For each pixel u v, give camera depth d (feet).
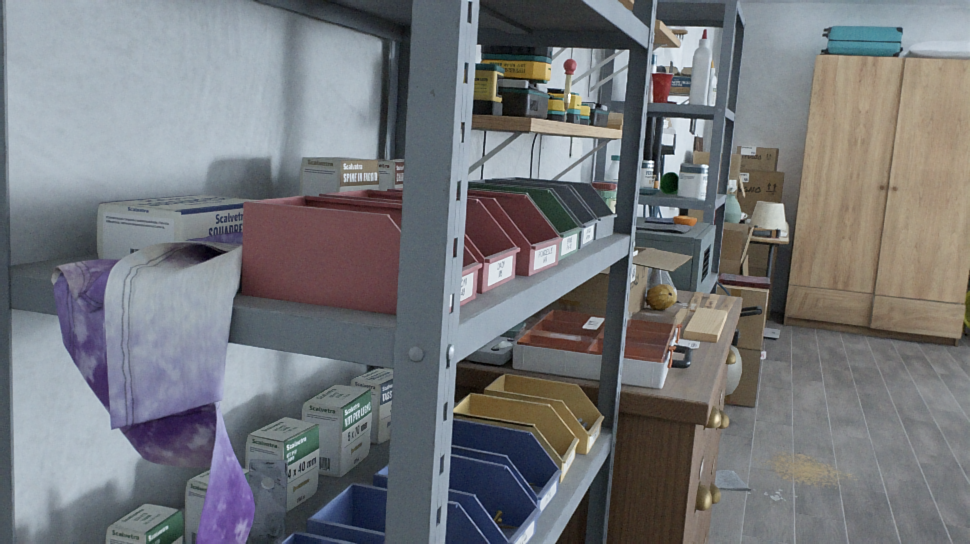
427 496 2.100
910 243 21.156
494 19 4.125
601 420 4.577
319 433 3.854
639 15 4.466
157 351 2.207
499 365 5.151
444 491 2.180
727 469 12.089
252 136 3.731
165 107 3.194
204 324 2.183
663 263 6.461
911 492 11.698
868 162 21.259
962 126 20.511
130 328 2.230
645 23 4.462
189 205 2.744
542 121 5.047
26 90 2.608
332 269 2.260
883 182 21.210
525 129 4.854
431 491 2.095
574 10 3.838
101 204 2.658
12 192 2.602
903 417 15.088
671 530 4.853
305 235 2.269
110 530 2.723
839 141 21.404
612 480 4.924
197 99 3.360
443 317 2.035
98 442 3.062
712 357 5.697
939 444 13.770
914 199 21.005
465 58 1.981
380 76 4.814
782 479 11.855
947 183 20.757
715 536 9.979
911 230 21.112
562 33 4.586
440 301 2.025
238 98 3.607
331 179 3.640
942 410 15.675
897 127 20.909
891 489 11.757
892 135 21.018
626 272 4.654
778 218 19.959
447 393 2.121
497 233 2.912
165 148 3.219
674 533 4.850
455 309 2.106
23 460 2.755
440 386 2.068
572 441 4.223
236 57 3.563
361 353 2.116
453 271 2.064
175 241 2.498
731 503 10.939
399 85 4.926
